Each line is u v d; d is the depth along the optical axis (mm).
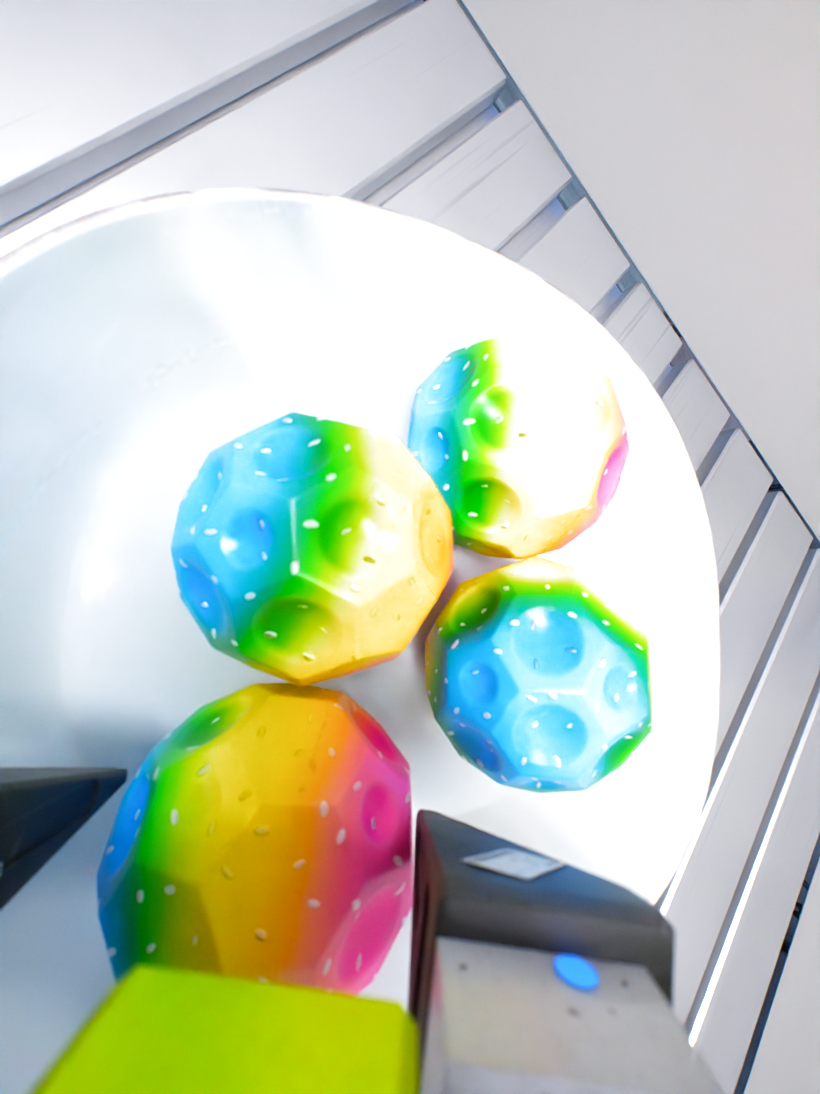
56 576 123
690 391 250
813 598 284
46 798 84
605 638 115
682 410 246
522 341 126
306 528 88
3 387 105
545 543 137
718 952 230
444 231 142
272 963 77
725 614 248
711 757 174
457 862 63
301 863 83
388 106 185
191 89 155
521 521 124
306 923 80
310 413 157
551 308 163
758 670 263
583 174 223
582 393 123
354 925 90
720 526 252
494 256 149
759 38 161
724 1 160
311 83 172
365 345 159
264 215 123
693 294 231
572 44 192
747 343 233
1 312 99
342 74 178
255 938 77
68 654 124
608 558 201
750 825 244
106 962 108
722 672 244
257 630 94
